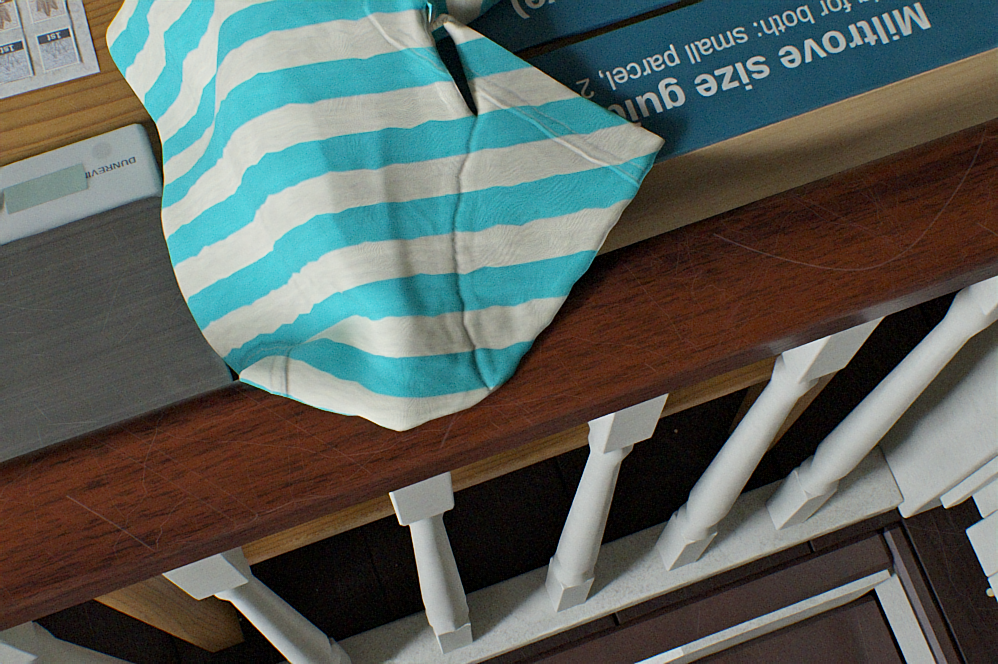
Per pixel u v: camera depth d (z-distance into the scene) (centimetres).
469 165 67.3
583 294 68.5
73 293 84.9
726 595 158.8
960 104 75.8
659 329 68.1
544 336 68.0
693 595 158.9
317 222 66.9
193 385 83.4
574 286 68.6
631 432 84.8
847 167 78.7
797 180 77.8
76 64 92.1
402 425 65.9
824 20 70.1
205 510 65.8
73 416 82.9
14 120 91.1
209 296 77.6
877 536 160.6
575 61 69.5
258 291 74.9
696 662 177.0
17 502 65.8
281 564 159.7
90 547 65.3
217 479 66.1
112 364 83.7
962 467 139.8
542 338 67.9
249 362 76.1
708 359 68.3
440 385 66.0
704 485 123.9
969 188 70.0
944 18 70.2
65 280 85.1
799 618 174.3
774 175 75.8
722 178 73.5
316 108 67.6
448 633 139.1
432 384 65.9
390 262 66.0
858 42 69.8
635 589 155.5
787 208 69.7
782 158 73.9
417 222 66.6
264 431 66.7
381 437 66.6
